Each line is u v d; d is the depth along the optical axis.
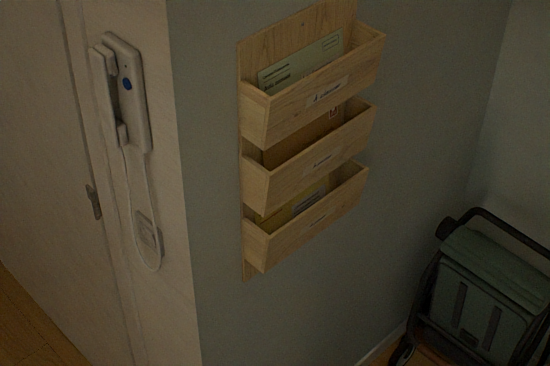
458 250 2.126
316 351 2.191
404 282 2.432
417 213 2.197
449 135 2.070
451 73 1.875
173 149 1.280
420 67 1.737
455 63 1.863
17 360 2.565
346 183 1.582
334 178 1.691
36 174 1.913
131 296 1.827
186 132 1.254
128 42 1.213
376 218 1.999
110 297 1.950
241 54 1.236
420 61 1.722
